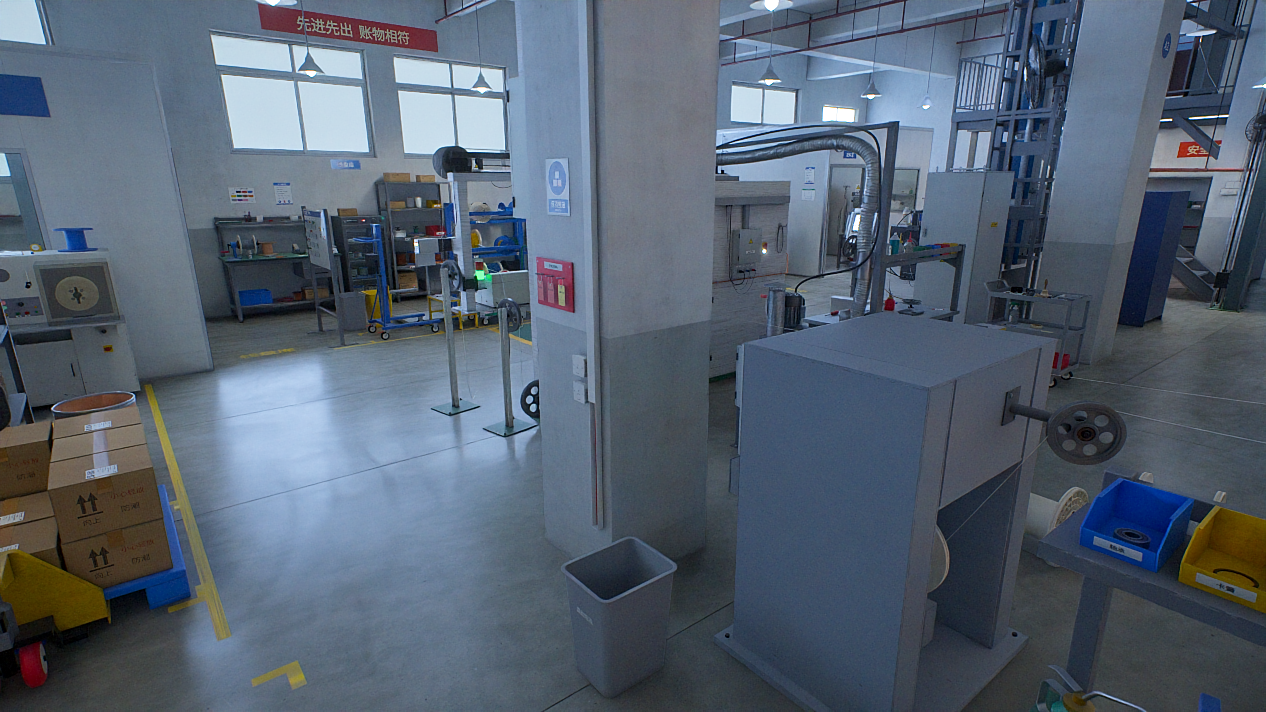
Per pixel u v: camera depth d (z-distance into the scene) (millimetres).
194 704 2391
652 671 2500
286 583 3087
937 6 10211
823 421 2113
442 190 10647
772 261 6271
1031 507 3226
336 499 3889
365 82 9714
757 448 2364
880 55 13421
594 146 2523
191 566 3232
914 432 1871
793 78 15305
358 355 7082
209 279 8918
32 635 2427
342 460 4428
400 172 10178
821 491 2169
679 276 2858
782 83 15109
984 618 2599
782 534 2341
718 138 13907
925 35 14264
